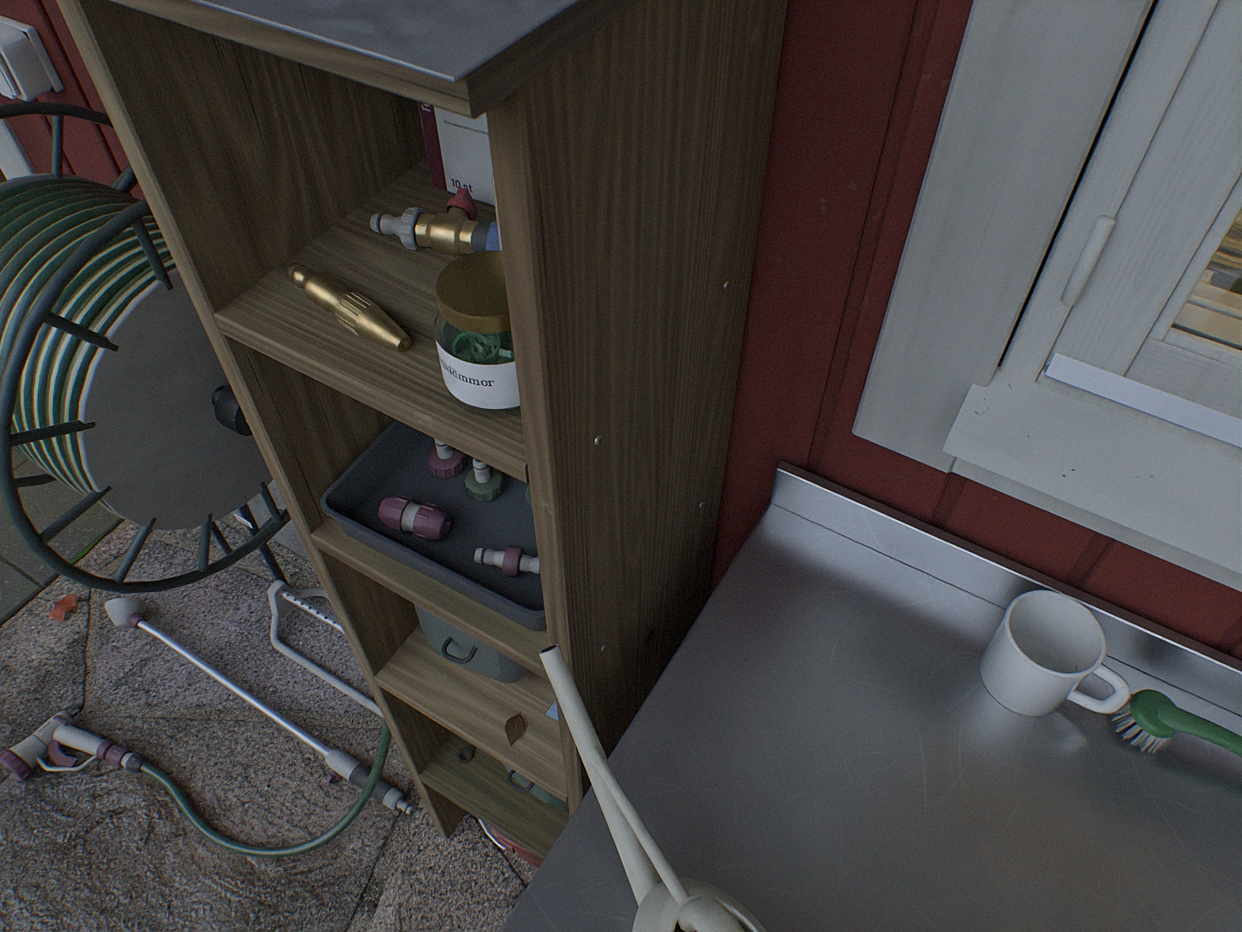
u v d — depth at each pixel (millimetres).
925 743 765
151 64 548
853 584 869
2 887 1532
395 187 776
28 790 1641
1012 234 618
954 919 675
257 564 1969
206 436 896
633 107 461
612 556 733
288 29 346
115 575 871
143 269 796
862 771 750
